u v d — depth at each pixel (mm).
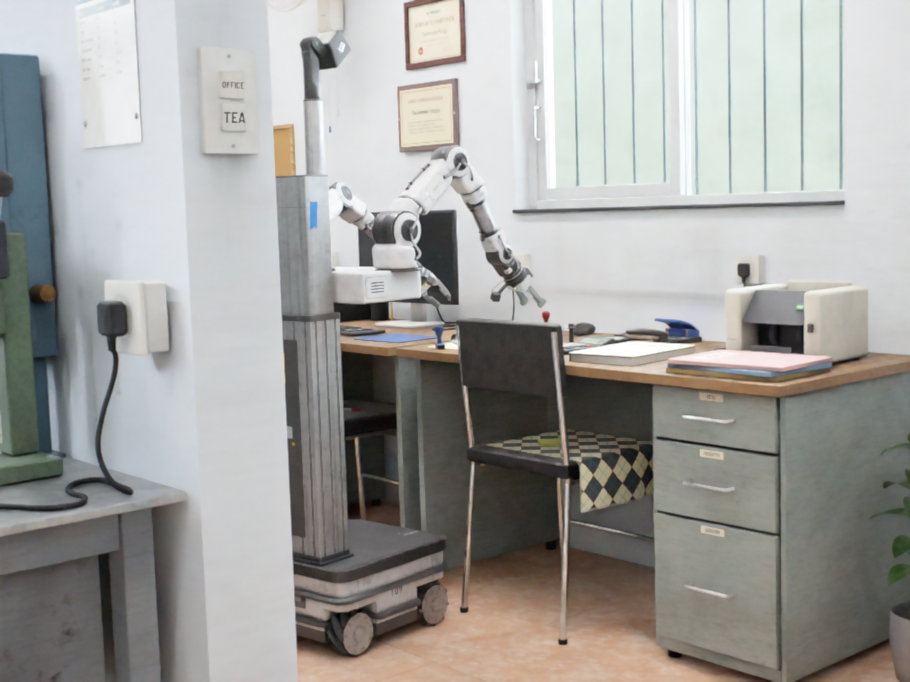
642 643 3441
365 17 5022
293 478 3427
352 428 4239
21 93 1641
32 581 1433
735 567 3097
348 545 3469
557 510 4413
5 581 1413
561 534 3993
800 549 3040
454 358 3757
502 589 3965
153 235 1490
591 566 4187
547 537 4388
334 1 5075
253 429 1504
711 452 3119
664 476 3239
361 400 4682
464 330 3637
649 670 3241
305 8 5316
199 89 1430
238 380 1487
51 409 1750
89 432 1667
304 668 3331
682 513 3206
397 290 3428
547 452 3583
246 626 1513
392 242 3410
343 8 5122
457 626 3628
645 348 3508
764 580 3036
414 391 4101
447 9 4653
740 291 3338
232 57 1448
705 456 3134
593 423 4194
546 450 3613
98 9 1538
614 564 4202
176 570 1522
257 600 1521
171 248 1461
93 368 1641
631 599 3825
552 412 4332
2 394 1592
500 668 3287
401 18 4858
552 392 3413
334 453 3414
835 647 3164
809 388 2992
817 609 3102
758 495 3027
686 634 3231
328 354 3382
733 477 3077
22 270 1581
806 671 3086
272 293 1511
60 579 1455
